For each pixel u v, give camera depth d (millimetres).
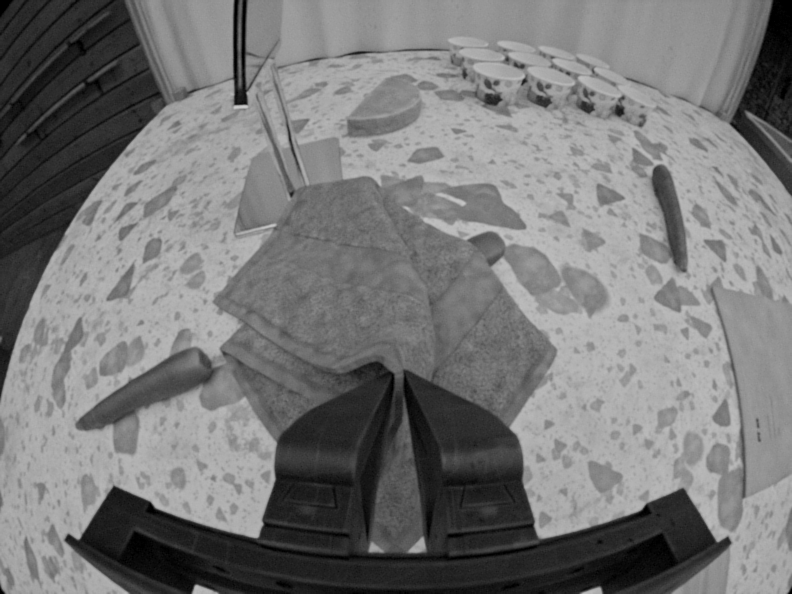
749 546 87
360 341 175
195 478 169
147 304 246
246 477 171
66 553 111
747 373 166
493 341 196
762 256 238
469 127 356
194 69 535
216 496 163
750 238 255
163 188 345
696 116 467
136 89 1079
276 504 58
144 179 370
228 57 532
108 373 210
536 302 225
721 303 206
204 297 245
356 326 186
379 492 163
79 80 865
